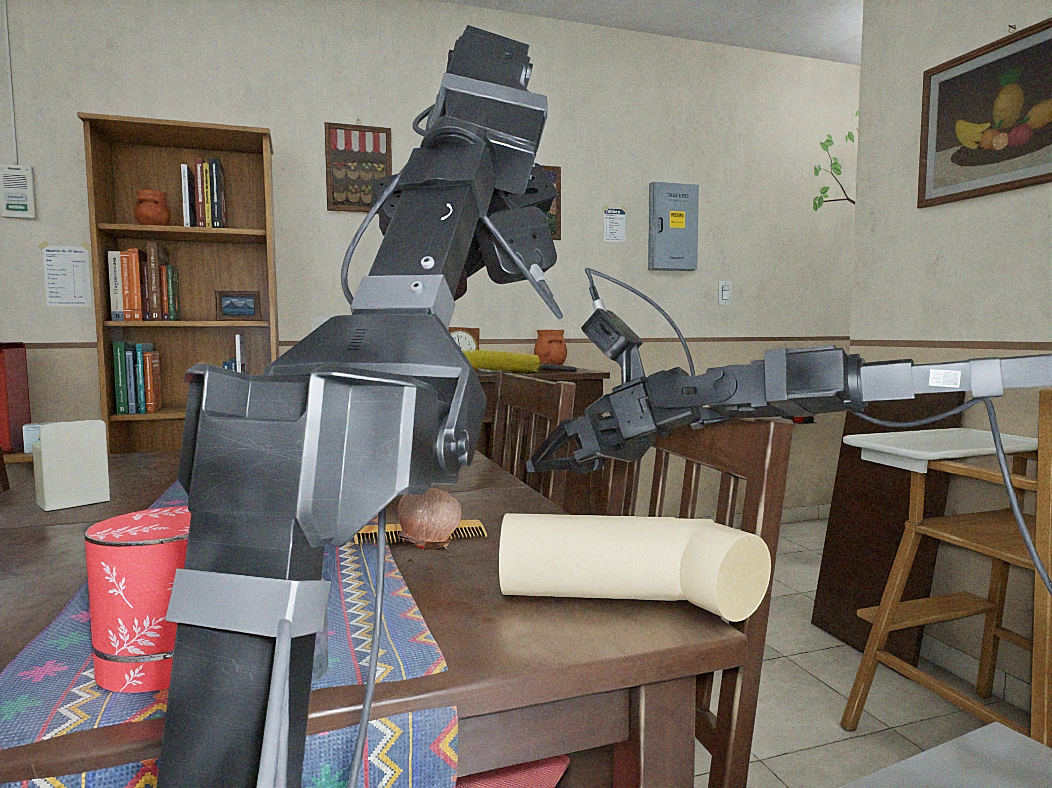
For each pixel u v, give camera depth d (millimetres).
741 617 613
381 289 331
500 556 638
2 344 2313
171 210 2495
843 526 2227
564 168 2977
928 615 1679
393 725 481
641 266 3137
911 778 675
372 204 527
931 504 1935
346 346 305
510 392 1521
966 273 1896
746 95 3237
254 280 2605
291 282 2659
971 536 1472
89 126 2169
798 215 3390
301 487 218
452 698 497
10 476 2415
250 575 218
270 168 2444
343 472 237
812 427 3532
